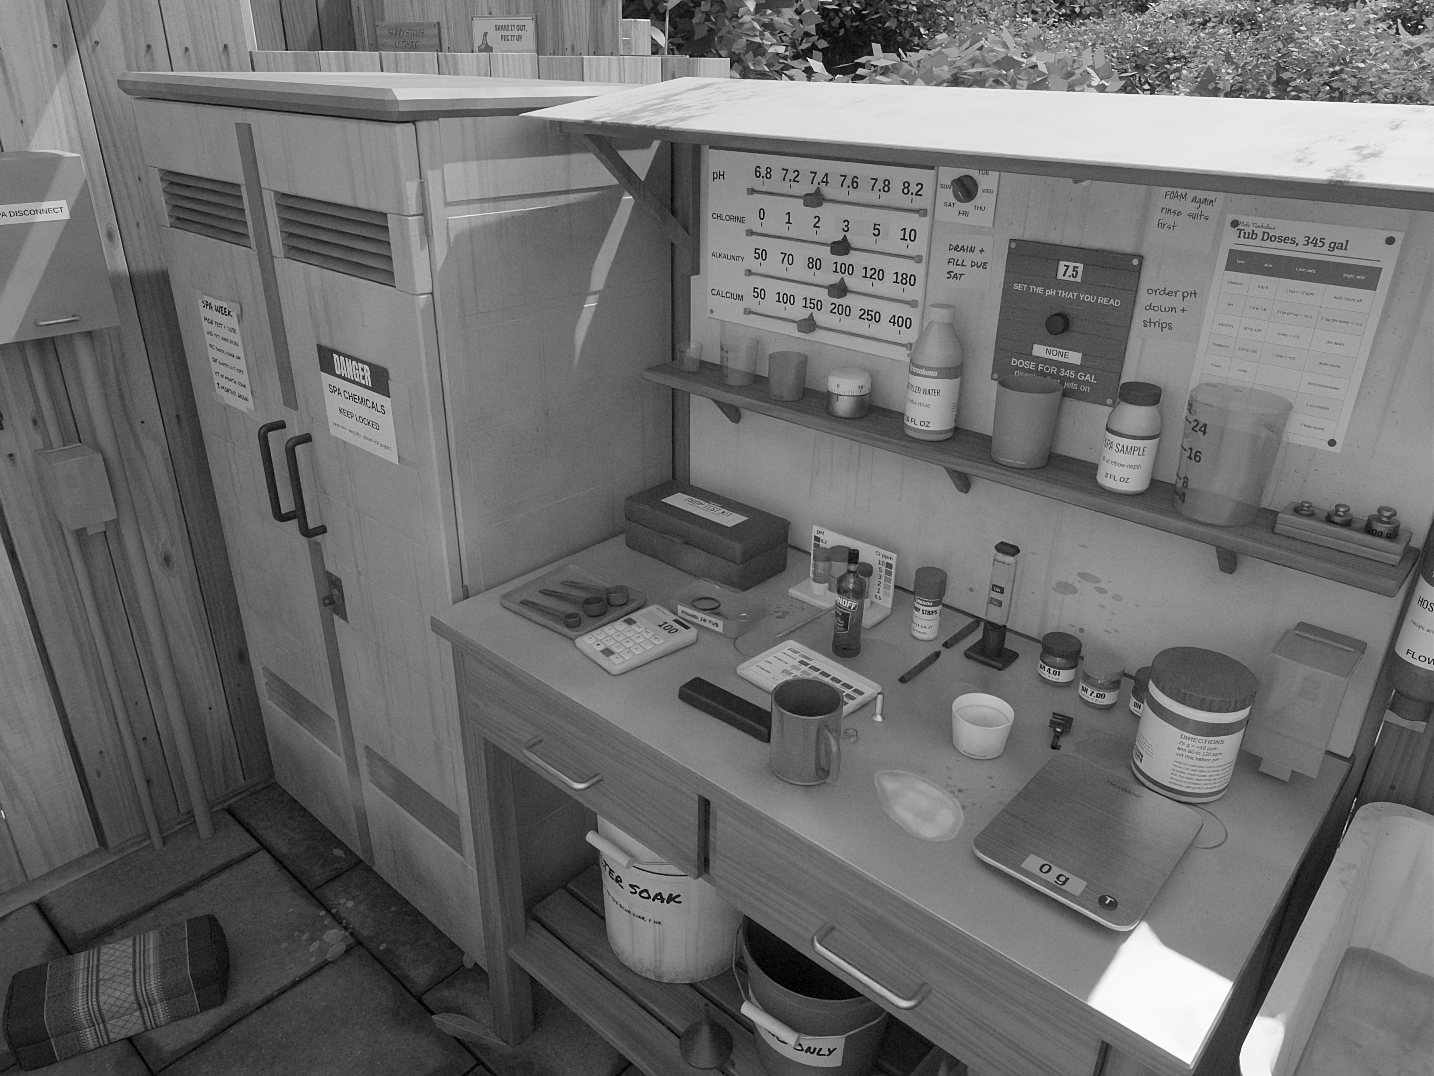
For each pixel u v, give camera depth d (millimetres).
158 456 2061
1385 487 1099
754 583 1574
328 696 2020
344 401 1594
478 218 1408
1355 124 943
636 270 1658
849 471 1583
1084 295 1244
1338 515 1087
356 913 2117
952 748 1219
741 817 1137
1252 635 1244
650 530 1643
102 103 1810
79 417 1931
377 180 1350
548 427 1617
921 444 1359
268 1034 1854
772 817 1104
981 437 1389
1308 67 6461
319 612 1928
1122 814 1091
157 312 1980
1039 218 1260
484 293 1452
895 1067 1547
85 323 1786
